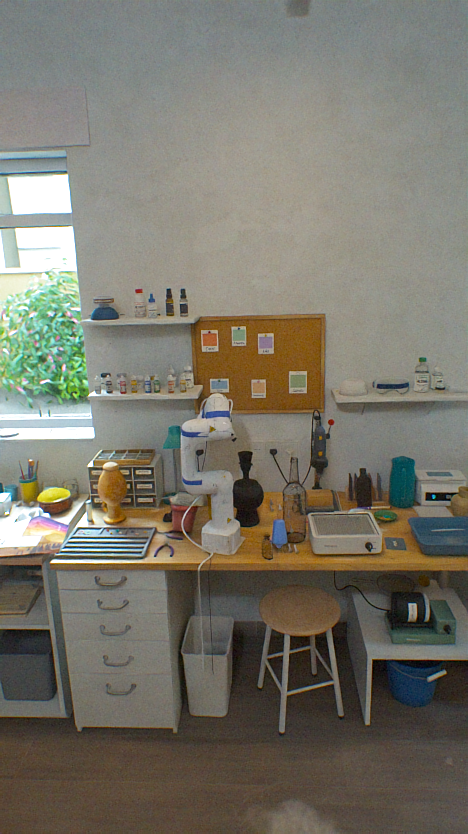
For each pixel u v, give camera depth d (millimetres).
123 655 2100
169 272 2336
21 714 2249
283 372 2408
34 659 2238
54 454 2574
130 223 2293
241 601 2724
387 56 2092
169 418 2502
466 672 2475
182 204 2264
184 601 2432
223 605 2735
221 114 2171
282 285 2327
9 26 2130
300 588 2336
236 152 2204
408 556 1956
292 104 2150
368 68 2105
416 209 2224
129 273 2346
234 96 2153
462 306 2312
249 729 2208
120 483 2220
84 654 2108
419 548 2007
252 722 2241
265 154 2200
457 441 2462
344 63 2105
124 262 2335
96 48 2134
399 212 2231
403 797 1911
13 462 2595
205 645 2456
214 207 2261
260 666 2375
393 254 2273
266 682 2451
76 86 2161
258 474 2549
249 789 1957
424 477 2345
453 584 2643
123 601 2036
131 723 2180
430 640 2162
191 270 2330
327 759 2065
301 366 2398
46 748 2148
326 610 2185
